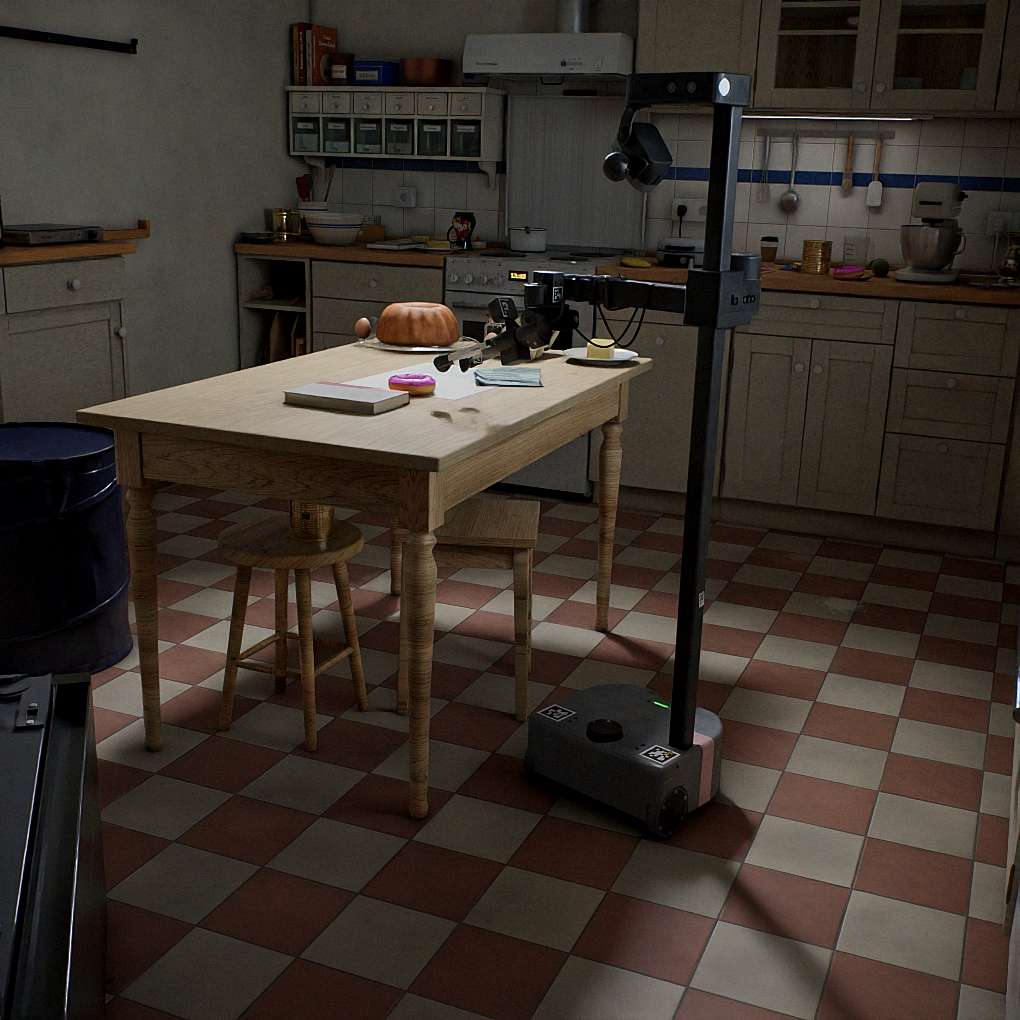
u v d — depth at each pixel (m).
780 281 4.171
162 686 3.005
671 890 2.226
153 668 2.621
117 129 4.292
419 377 2.728
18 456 3.113
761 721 2.914
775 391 4.296
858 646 3.389
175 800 2.481
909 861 2.342
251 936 2.059
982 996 1.965
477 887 2.217
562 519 4.502
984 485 4.093
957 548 4.226
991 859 2.358
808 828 2.448
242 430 2.301
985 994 1.970
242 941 2.045
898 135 4.481
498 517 2.899
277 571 2.849
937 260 4.104
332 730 2.803
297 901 2.159
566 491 4.757
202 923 2.090
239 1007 1.888
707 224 2.152
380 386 2.777
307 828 2.393
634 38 4.477
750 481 4.409
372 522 4.395
